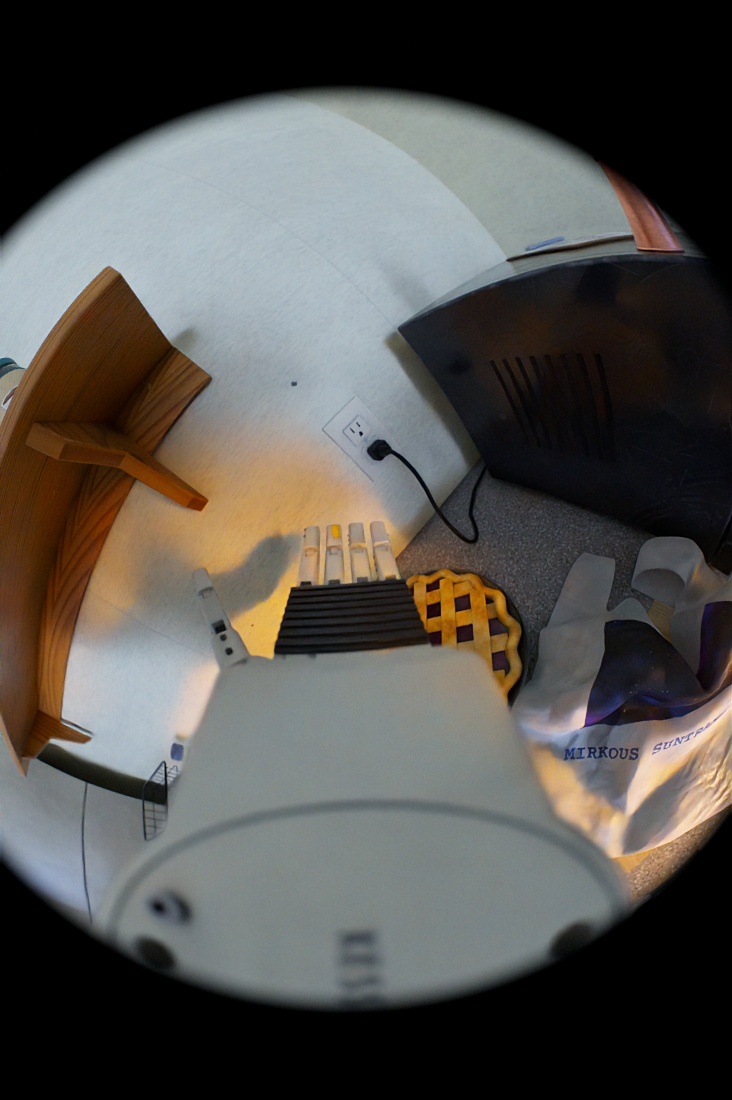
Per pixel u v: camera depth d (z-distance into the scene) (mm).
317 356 289
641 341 57
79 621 284
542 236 157
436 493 446
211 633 142
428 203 180
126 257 111
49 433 99
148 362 189
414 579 348
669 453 92
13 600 137
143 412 226
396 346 315
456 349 212
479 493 406
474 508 398
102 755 393
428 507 451
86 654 305
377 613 134
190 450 281
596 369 108
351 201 164
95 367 115
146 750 441
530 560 284
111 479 238
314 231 189
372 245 222
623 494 171
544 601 245
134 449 220
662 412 78
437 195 166
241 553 361
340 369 307
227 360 251
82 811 212
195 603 361
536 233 159
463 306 154
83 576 258
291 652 113
